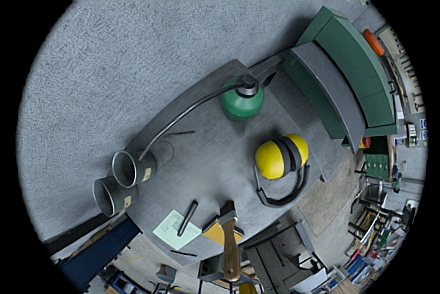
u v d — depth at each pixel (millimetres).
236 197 276
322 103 323
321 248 1169
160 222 273
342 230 1174
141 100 199
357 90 155
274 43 308
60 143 66
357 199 1144
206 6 93
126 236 243
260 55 352
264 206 275
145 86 177
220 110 281
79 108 81
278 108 281
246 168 277
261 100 196
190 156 278
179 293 1131
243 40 225
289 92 384
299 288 296
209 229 247
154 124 281
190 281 1160
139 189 276
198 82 283
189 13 94
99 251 105
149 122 289
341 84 184
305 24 228
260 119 281
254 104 193
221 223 203
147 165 232
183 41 143
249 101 189
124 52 88
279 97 383
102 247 126
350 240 1148
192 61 206
